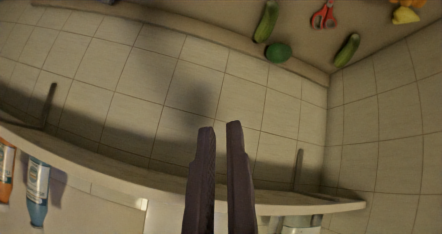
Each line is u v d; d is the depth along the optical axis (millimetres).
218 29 588
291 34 546
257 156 558
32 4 403
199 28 568
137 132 474
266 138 579
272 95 619
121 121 466
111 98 469
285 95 635
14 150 241
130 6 516
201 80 557
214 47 594
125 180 250
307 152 616
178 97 527
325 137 653
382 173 374
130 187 249
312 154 621
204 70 567
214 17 551
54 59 428
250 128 571
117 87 480
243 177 108
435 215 171
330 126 643
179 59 551
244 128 565
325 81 687
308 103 661
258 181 542
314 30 497
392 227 274
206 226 92
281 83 641
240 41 602
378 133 427
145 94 501
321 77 684
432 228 162
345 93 602
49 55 423
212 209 109
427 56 281
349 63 589
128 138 463
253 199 104
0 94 330
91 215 386
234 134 138
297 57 657
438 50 242
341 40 495
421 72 303
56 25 443
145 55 522
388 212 307
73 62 449
